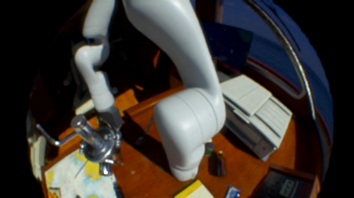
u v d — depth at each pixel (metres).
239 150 0.448
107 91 0.293
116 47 3.306
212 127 0.150
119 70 3.036
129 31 1.708
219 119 0.154
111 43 3.180
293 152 0.414
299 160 0.377
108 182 0.357
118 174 0.382
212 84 0.143
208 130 0.147
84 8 0.365
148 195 0.342
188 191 0.344
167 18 0.089
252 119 0.389
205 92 0.152
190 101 0.141
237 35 0.573
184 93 0.153
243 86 0.503
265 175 0.366
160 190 0.355
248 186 0.349
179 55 0.134
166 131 0.138
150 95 2.121
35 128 0.584
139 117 0.567
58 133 1.521
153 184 0.368
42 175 0.244
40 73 0.697
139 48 1.572
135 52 1.701
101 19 0.126
